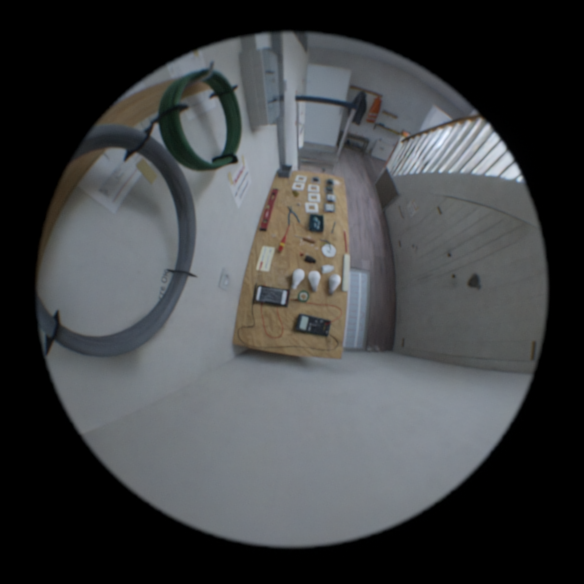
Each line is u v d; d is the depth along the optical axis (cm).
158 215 19.4
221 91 10.4
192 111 11.9
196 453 11.0
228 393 36.4
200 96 9.9
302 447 18.7
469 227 51.5
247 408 31.0
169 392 24.2
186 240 23.0
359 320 156.9
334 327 72.4
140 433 7.9
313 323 69.1
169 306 19.8
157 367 22.0
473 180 32.3
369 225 184.8
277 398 40.0
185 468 6.9
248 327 72.3
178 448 10.1
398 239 160.7
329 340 70.9
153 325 16.1
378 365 86.9
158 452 6.9
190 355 36.1
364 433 21.8
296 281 73.6
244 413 28.3
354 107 42.6
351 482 8.5
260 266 79.3
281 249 79.4
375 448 15.7
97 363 7.2
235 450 15.0
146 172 12.2
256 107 28.3
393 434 18.6
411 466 7.3
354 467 11.8
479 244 44.4
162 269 24.2
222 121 22.7
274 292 74.3
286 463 14.0
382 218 189.1
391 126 144.9
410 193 122.5
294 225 85.4
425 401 28.7
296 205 89.3
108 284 11.1
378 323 154.7
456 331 64.0
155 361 21.7
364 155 238.5
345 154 233.8
